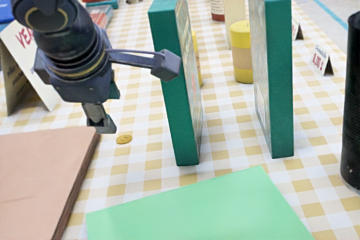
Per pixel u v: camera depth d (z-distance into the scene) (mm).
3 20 1785
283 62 529
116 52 451
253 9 581
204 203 523
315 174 570
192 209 515
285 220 487
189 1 1367
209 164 608
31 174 588
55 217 508
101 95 463
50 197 541
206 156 625
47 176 580
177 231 486
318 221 496
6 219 512
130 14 1297
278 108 563
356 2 3835
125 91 835
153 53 441
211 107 751
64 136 668
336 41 3061
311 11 3708
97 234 492
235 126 690
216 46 1003
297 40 994
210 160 616
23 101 837
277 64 529
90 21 407
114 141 681
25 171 595
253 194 529
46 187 560
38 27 354
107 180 596
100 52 428
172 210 516
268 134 604
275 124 575
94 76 439
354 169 516
